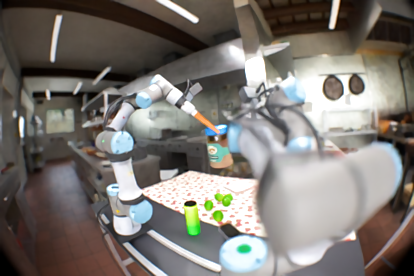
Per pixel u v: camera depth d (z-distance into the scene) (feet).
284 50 4.073
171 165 11.114
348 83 6.079
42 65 6.674
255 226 1.814
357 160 0.266
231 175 9.135
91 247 3.093
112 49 8.868
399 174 0.173
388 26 2.342
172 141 11.512
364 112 5.538
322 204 0.217
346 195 0.211
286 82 0.973
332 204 0.211
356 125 5.940
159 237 1.625
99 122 5.067
